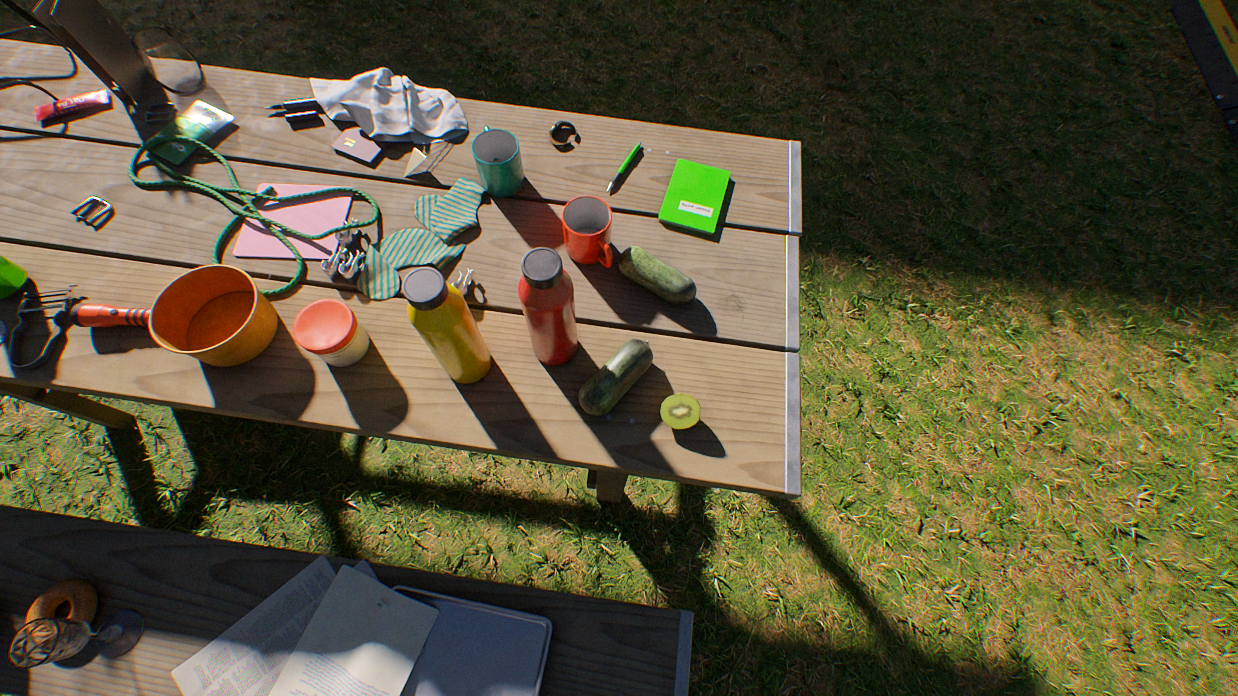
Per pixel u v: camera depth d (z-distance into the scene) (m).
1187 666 1.333
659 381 0.816
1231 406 1.637
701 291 0.886
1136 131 2.129
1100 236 1.899
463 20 2.257
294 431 1.506
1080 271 1.832
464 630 0.915
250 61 2.127
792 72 2.188
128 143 0.981
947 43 2.319
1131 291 1.804
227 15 2.238
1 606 0.911
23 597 0.918
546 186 0.969
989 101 2.174
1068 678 1.313
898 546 1.431
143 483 1.433
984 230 1.893
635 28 2.262
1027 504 1.490
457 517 1.424
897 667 1.311
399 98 0.998
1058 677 1.313
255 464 1.464
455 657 0.898
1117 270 1.839
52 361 0.797
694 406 0.756
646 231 0.934
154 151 0.960
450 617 0.923
